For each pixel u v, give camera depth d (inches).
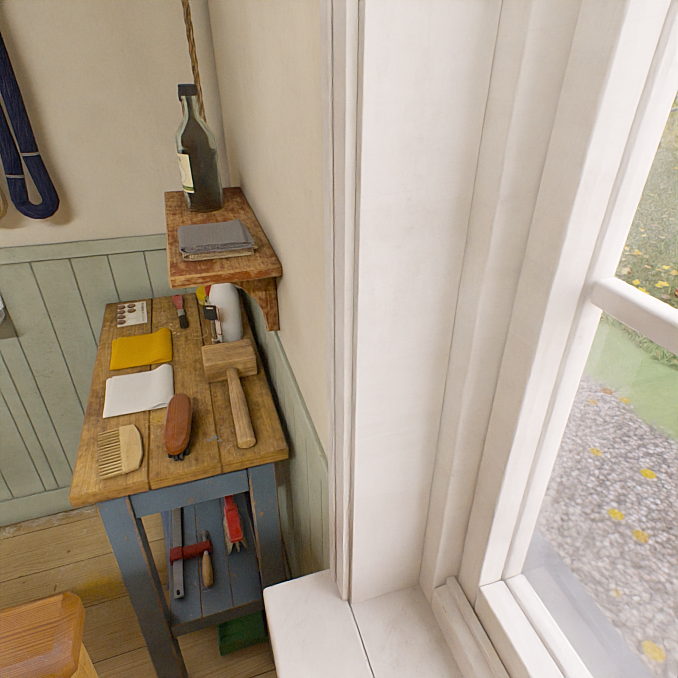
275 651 24.61
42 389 60.90
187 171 37.35
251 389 43.42
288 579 59.36
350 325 17.68
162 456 36.63
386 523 23.78
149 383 43.72
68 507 70.63
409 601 26.65
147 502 37.55
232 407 39.79
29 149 45.71
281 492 54.85
